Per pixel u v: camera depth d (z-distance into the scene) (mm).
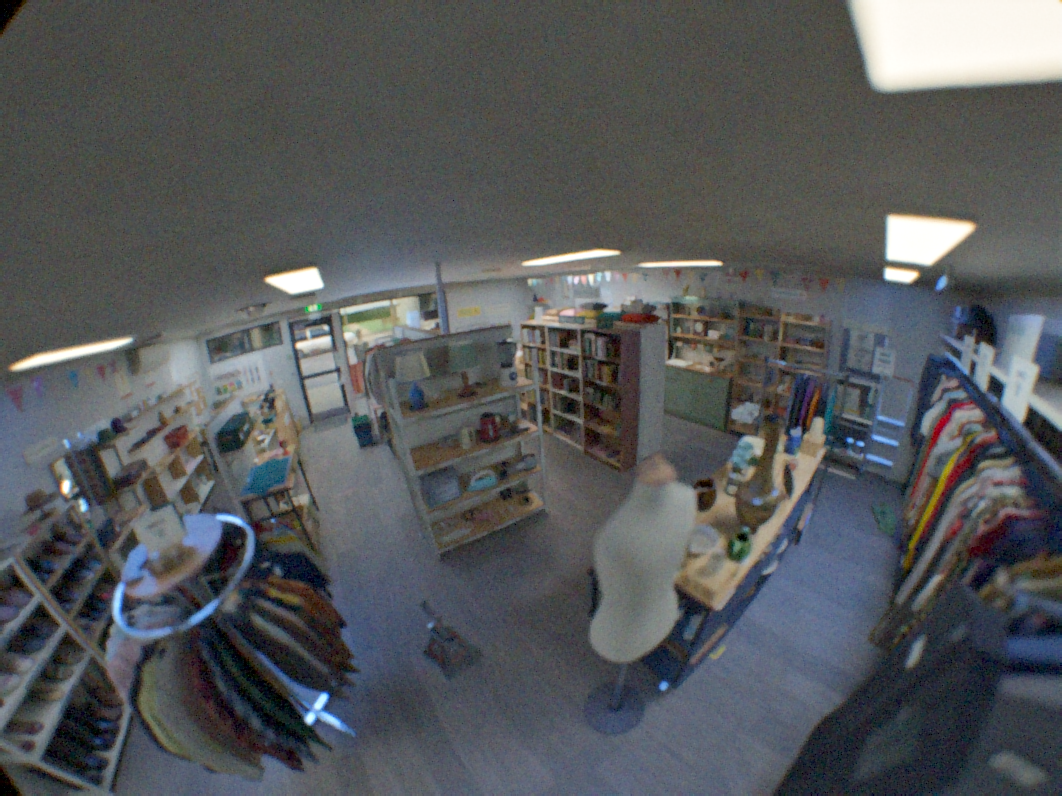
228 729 422
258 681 685
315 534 2708
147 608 577
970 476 633
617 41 225
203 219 423
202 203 360
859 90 183
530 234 1653
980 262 632
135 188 197
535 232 1600
